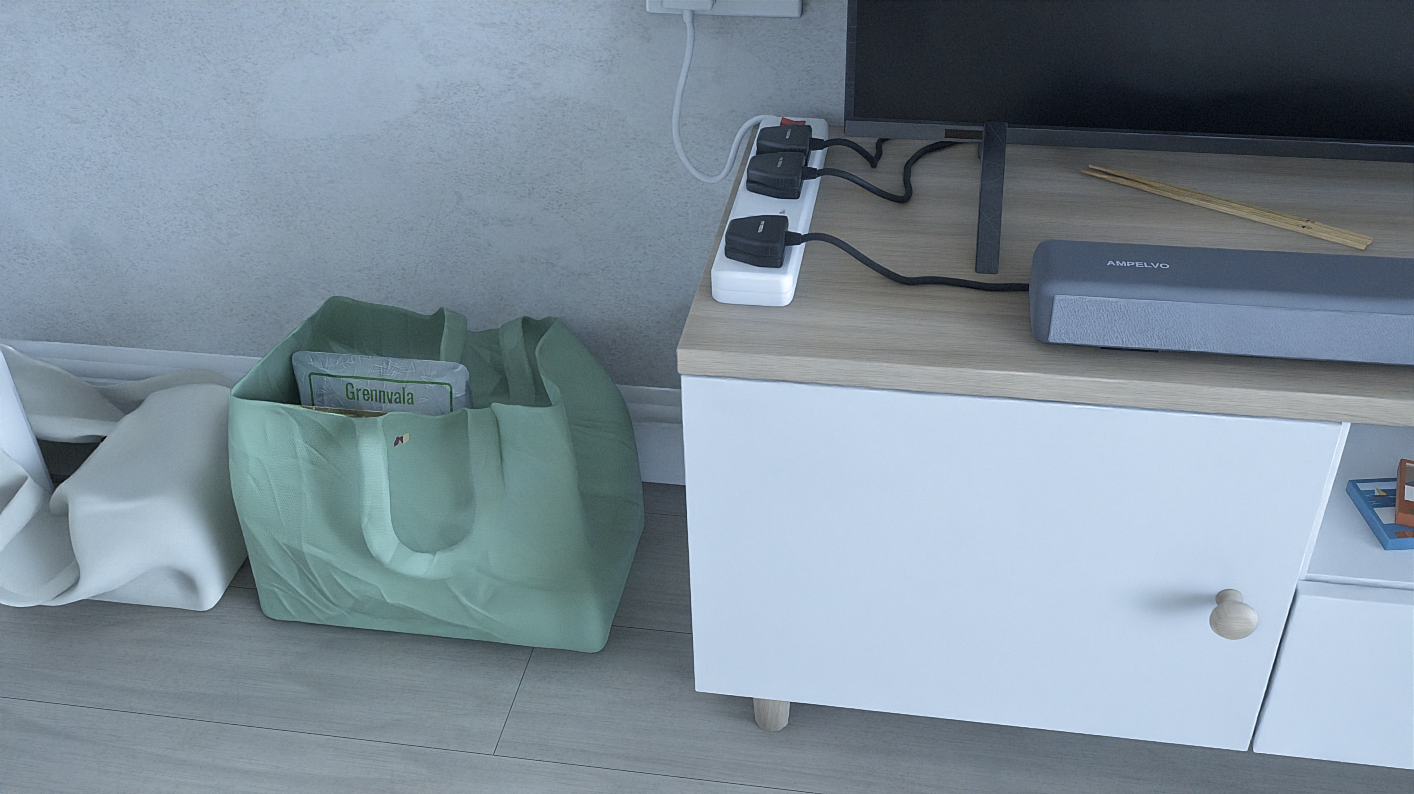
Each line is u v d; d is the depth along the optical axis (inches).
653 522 60.69
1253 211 44.70
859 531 41.84
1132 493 39.35
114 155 58.37
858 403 39.14
